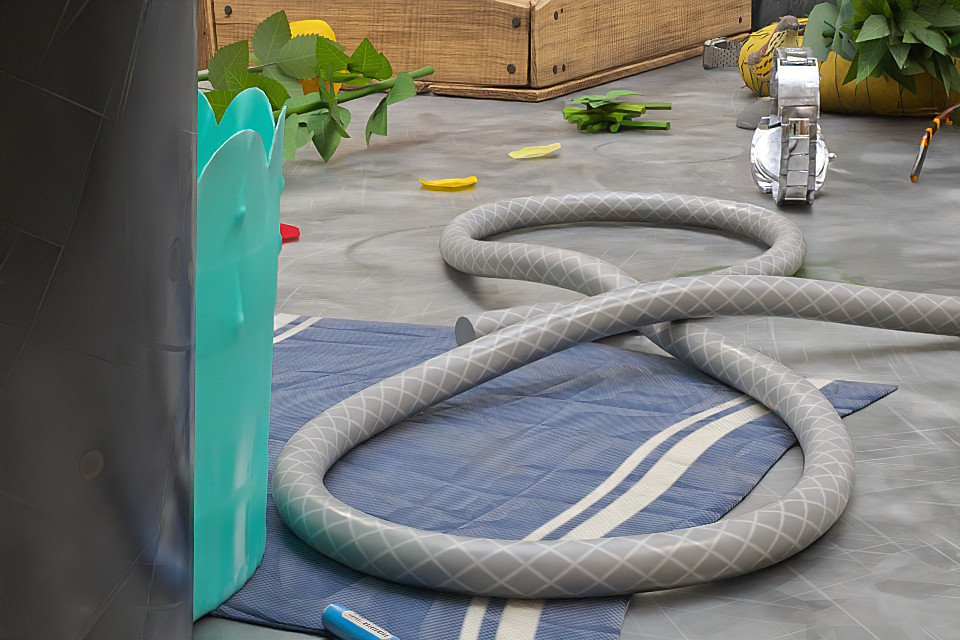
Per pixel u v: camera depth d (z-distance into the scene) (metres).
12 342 0.294
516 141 1.244
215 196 0.476
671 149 1.205
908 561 0.539
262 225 0.504
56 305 0.298
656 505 0.581
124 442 0.317
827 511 0.548
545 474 0.612
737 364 0.684
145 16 0.304
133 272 0.312
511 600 0.513
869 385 0.699
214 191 0.475
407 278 0.879
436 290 0.856
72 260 0.299
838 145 1.209
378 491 0.599
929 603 0.510
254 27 1.514
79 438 0.307
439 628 0.496
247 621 0.504
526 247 0.801
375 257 0.923
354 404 0.637
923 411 0.673
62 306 0.299
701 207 0.964
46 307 0.297
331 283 0.872
